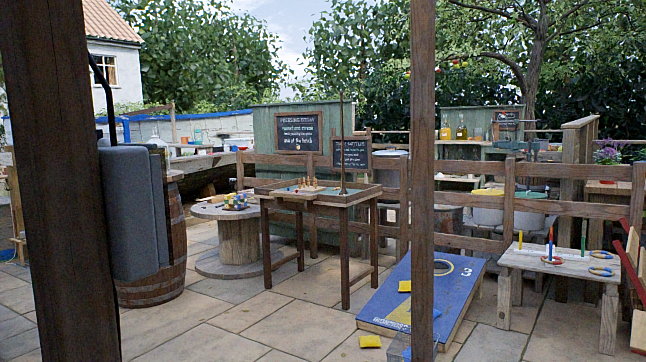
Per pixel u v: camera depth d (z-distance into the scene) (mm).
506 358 2263
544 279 3300
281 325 2702
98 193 517
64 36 476
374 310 2651
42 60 459
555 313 2742
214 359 2343
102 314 530
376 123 9425
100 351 530
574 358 2245
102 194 523
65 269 491
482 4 8001
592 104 7821
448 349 2366
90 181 509
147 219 543
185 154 6603
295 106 4019
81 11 490
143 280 2946
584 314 2717
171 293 3097
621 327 2544
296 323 2722
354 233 3849
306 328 2653
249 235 3709
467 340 2456
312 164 3802
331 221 3781
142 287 2955
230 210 3544
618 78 8143
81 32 491
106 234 530
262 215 3191
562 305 2852
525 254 2614
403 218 3358
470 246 3105
